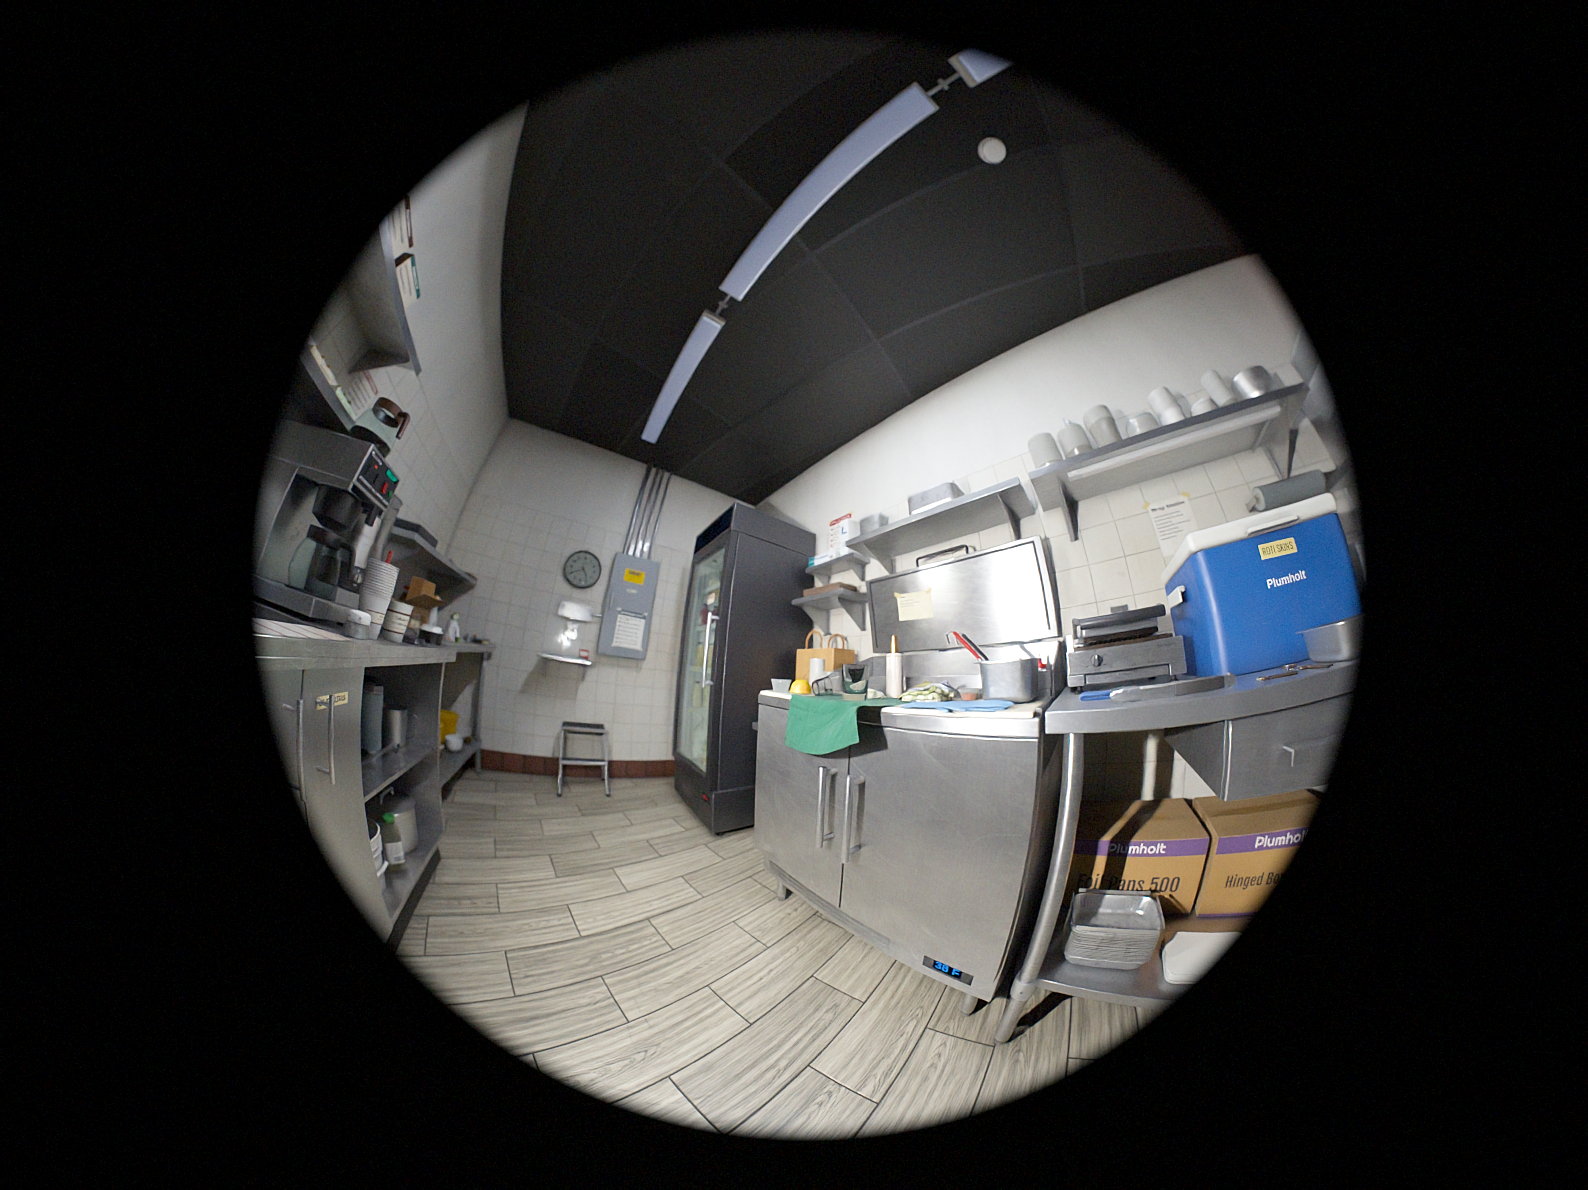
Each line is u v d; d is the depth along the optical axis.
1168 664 0.404
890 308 1.181
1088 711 0.355
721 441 2.256
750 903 0.801
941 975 0.337
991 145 0.318
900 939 0.422
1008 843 0.375
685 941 0.546
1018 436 1.208
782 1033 0.257
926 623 1.352
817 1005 0.352
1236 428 0.330
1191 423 0.437
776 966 0.495
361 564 0.353
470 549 1.414
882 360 1.509
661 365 1.521
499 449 1.598
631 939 0.489
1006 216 0.596
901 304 1.150
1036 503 1.110
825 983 0.433
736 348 1.459
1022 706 0.512
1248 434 0.325
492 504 1.554
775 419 2.033
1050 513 1.055
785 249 0.913
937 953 0.350
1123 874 0.323
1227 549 0.286
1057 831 0.344
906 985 0.398
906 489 1.713
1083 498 0.932
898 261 0.931
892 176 0.554
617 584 2.076
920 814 0.526
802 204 0.673
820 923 0.708
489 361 1.025
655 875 0.866
